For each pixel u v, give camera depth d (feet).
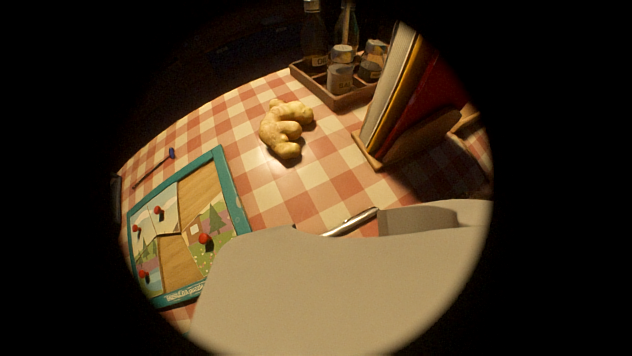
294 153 0.660
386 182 0.624
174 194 0.671
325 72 0.829
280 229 0.165
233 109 0.899
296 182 0.664
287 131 0.661
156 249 0.568
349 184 0.638
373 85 0.747
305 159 0.702
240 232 0.573
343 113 0.790
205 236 0.527
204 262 0.536
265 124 0.655
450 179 0.592
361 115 0.775
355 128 0.745
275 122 0.665
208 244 0.564
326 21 5.612
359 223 0.574
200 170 0.729
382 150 0.568
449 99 0.365
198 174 0.721
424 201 0.573
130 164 0.880
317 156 0.702
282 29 4.702
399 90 0.335
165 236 0.611
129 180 0.813
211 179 0.700
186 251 0.577
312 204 0.622
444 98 0.352
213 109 0.932
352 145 0.708
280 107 0.694
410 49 0.238
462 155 0.630
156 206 0.600
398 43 0.257
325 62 0.805
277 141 0.641
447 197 0.563
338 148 0.708
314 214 0.606
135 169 0.843
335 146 0.714
